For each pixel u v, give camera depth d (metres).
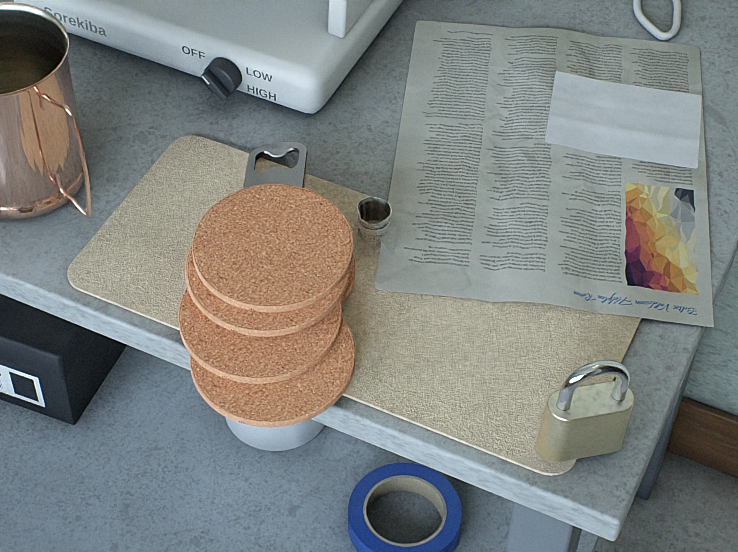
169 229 0.948
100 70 1.056
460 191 0.976
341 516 1.436
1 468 1.467
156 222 0.952
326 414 0.865
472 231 0.950
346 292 0.907
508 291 0.913
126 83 1.047
